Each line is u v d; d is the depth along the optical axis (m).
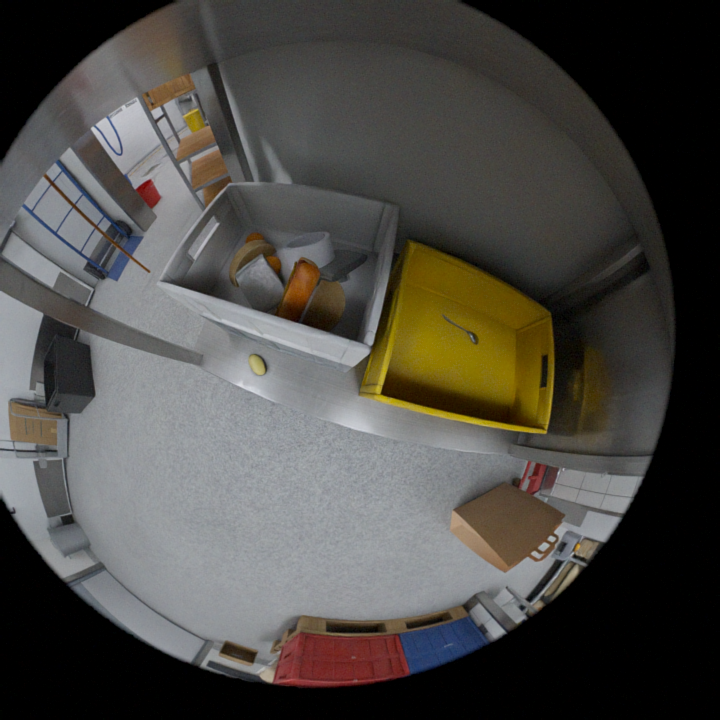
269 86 0.237
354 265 0.379
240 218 0.471
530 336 0.463
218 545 0.521
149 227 1.124
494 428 0.472
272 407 0.732
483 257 0.539
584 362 0.255
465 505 0.525
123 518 0.494
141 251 1.047
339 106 0.278
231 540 0.538
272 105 0.295
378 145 0.357
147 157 1.934
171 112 1.732
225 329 0.561
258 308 0.418
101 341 0.860
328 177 0.507
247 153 0.465
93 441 0.655
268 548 0.531
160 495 0.595
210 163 0.903
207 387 0.762
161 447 0.679
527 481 0.496
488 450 0.452
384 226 0.382
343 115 0.300
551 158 0.119
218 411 0.732
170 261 0.314
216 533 0.547
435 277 0.534
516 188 0.262
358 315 0.427
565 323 0.376
